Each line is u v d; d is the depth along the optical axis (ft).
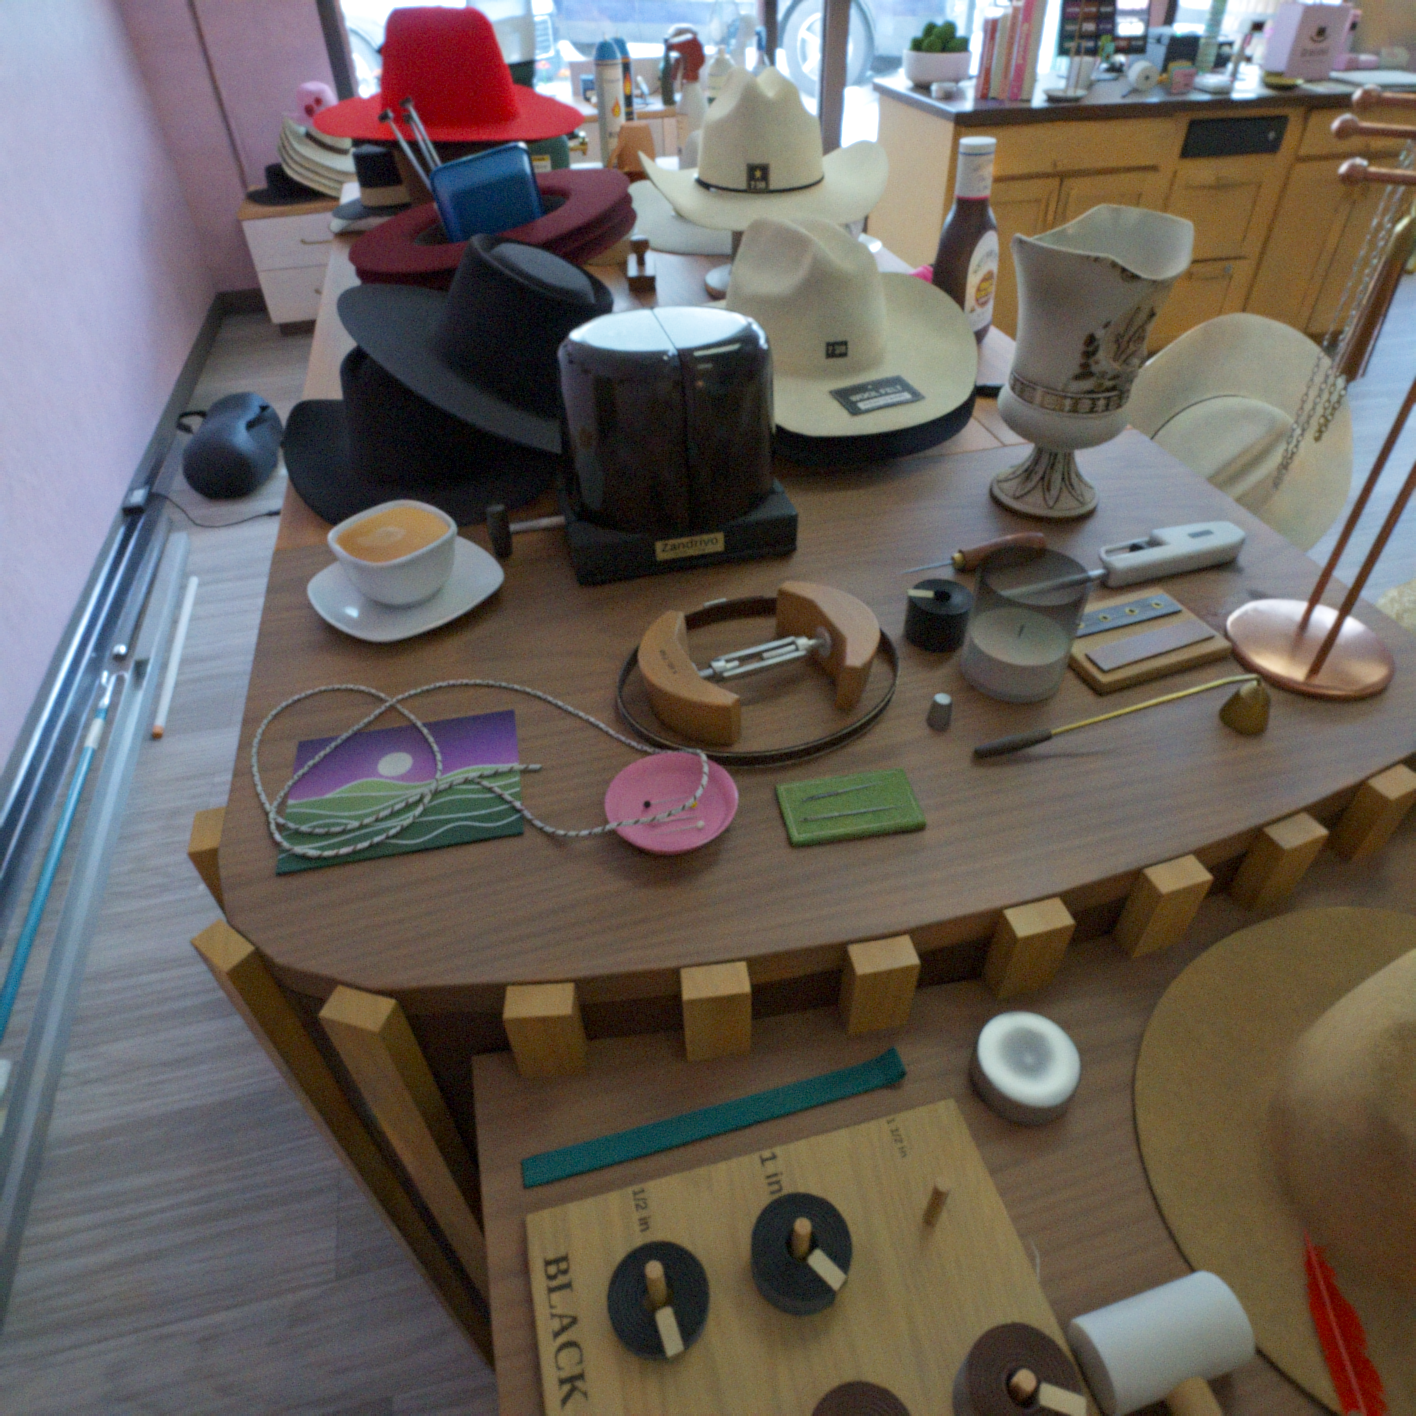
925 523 2.914
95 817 6.007
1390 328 12.490
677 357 2.336
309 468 3.189
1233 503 2.988
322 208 11.698
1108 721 2.220
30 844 5.818
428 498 3.046
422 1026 1.797
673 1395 1.389
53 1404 3.674
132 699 6.974
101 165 9.562
